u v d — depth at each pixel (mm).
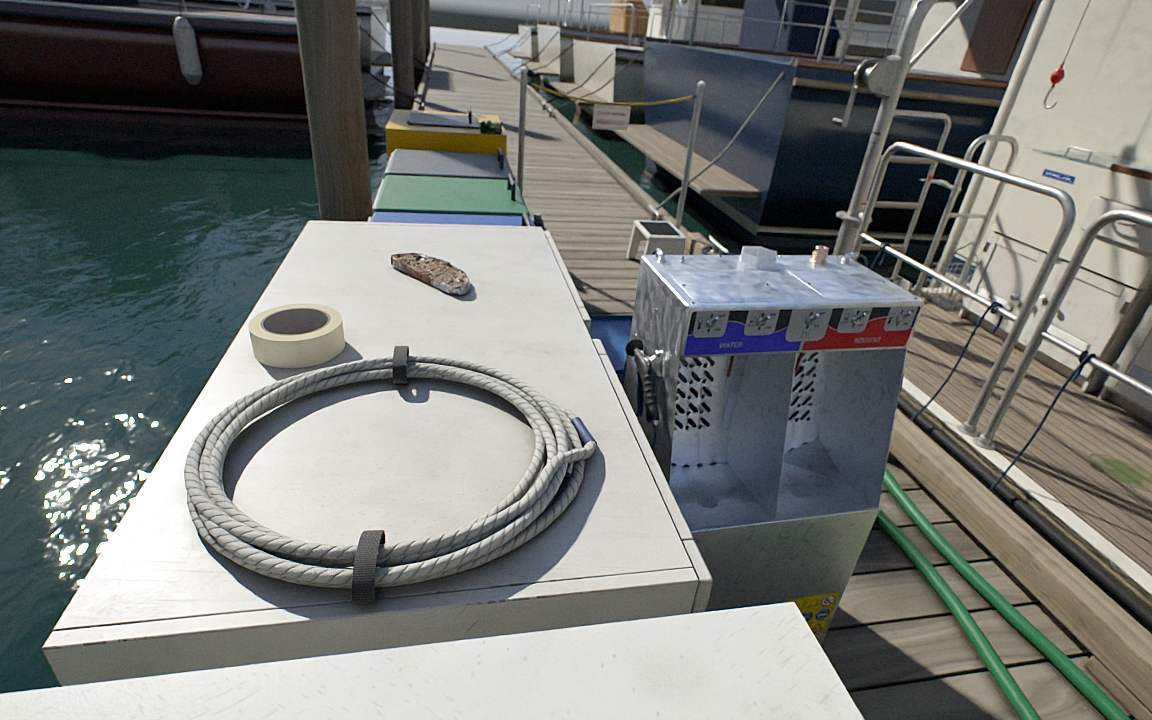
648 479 626
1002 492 2056
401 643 482
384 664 341
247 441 621
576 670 348
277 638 452
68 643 418
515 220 1772
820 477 1295
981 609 1552
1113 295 2501
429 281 1007
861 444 1233
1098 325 2561
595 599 502
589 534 551
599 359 839
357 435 646
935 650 1428
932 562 1675
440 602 474
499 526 515
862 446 1231
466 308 943
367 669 337
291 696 321
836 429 1307
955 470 1835
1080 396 2606
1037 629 1464
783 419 1104
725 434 1302
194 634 434
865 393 1215
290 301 910
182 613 446
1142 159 2764
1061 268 2704
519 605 487
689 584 516
